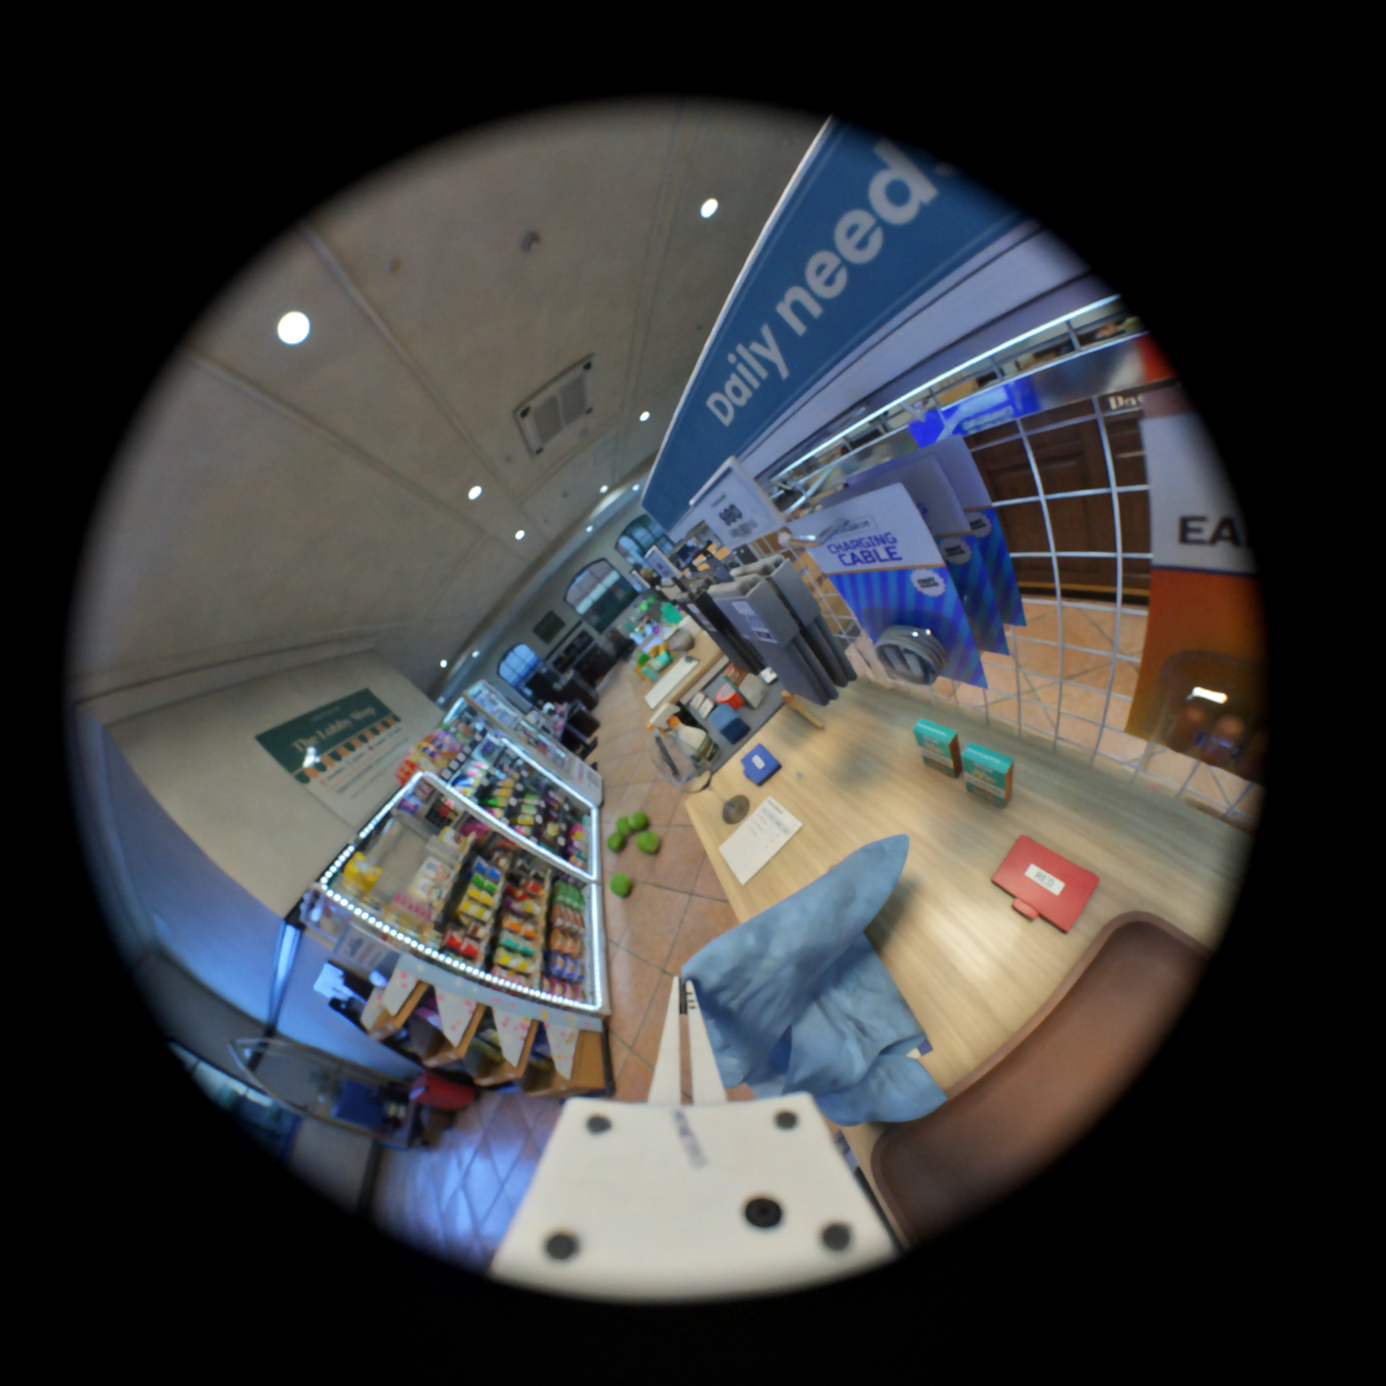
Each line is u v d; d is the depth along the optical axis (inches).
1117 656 4.36
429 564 103.64
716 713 35.60
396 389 34.92
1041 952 4.97
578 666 340.85
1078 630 28.52
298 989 30.48
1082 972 3.23
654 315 65.06
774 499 12.96
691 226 32.49
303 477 31.80
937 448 4.11
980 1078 3.38
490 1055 30.93
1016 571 38.79
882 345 3.13
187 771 21.26
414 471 59.27
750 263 2.97
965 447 3.61
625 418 129.42
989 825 9.65
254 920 24.03
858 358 3.72
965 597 5.52
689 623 64.87
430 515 80.83
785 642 11.49
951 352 2.47
